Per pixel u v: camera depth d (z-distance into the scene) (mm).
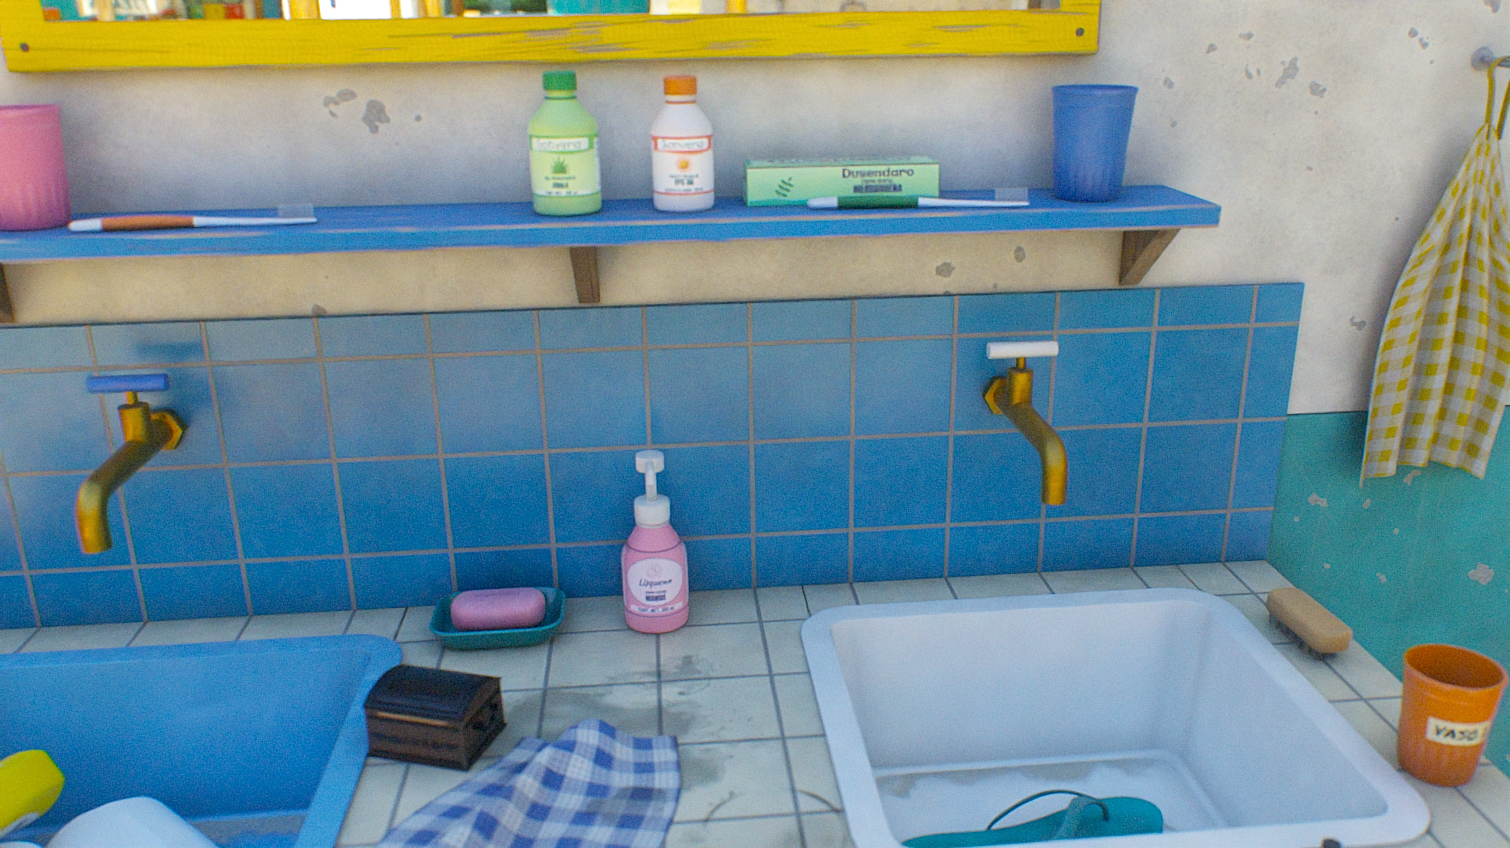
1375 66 1154
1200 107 1151
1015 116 1136
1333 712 1025
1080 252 1186
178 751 1152
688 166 1031
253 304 1124
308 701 1154
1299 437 1275
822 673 1093
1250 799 1102
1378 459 1252
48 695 1128
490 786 947
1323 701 1041
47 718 1133
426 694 973
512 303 1147
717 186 1130
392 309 1138
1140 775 1218
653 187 1056
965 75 1119
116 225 987
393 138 1088
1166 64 1134
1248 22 1129
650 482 1102
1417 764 938
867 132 1128
